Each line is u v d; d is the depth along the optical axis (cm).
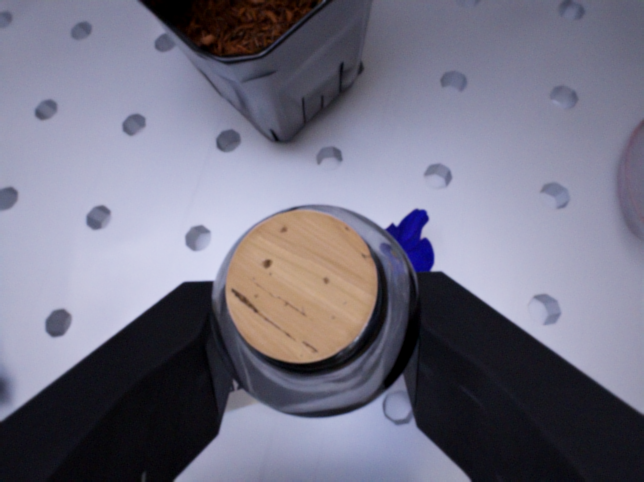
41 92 21.6
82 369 6.7
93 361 6.8
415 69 20.1
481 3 20.9
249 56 12.6
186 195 19.3
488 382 6.3
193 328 7.6
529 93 19.3
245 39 14.1
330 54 16.0
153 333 7.5
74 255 18.9
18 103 21.5
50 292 18.5
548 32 20.1
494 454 6.5
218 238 18.6
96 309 18.1
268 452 16.0
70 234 19.2
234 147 21.1
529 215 17.7
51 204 19.8
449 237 17.7
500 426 6.2
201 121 20.3
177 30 13.1
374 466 15.6
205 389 7.8
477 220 17.8
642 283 16.6
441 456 15.5
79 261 18.8
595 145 18.3
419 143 19.0
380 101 19.8
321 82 17.4
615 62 19.3
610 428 5.3
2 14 23.6
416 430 15.8
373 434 15.9
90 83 21.5
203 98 20.7
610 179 17.8
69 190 19.9
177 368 7.1
